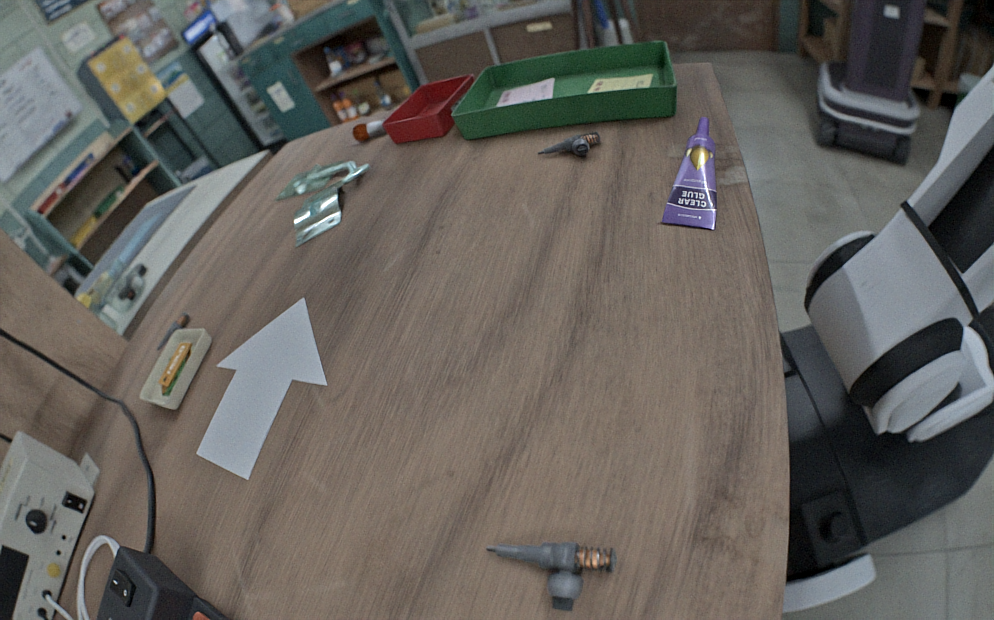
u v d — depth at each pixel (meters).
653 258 0.216
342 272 0.293
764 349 0.165
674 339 0.183
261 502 0.190
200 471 0.216
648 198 0.246
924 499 0.460
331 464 0.194
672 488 0.144
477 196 0.300
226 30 1.997
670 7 1.892
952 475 0.455
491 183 0.306
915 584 0.477
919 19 0.696
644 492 0.147
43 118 1.286
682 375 0.171
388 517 0.169
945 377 0.245
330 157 0.459
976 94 0.190
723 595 0.114
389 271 0.275
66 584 0.180
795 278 0.998
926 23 1.168
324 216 0.353
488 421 0.186
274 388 0.239
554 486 0.159
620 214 0.244
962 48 0.954
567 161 0.296
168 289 0.407
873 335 0.293
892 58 0.852
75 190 1.590
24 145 1.212
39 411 0.257
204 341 0.288
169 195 0.756
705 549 0.126
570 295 0.217
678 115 0.299
